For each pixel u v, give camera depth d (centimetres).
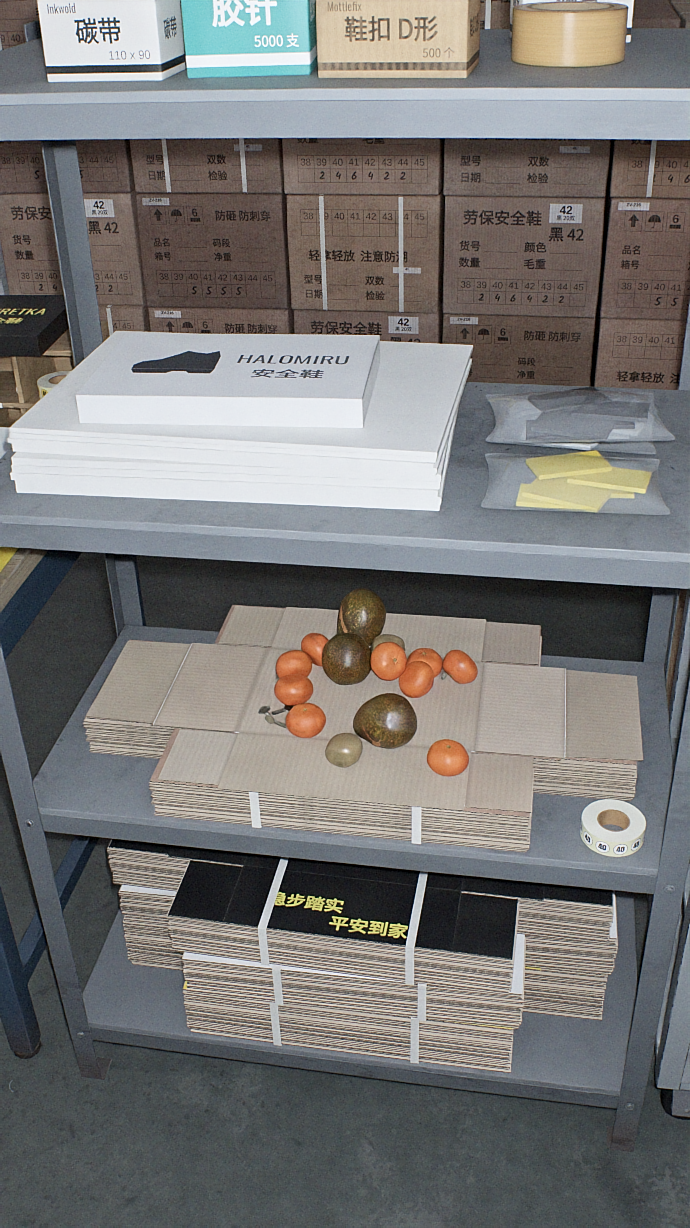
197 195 308.2
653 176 286.2
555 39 107.7
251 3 106.4
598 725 158.5
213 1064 190.8
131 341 147.9
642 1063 163.4
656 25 305.3
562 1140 177.0
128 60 109.7
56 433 134.0
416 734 158.3
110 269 324.5
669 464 137.9
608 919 166.5
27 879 227.8
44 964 209.6
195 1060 191.5
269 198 305.1
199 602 312.1
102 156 307.9
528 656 172.8
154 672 172.6
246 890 170.4
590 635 292.7
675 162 283.4
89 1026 182.0
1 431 196.0
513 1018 165.4
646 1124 178.6
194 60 109.6
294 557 128.9
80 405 134.0
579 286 303.2
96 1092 186.9
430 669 163.1
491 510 129.6
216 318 325.9
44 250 324.8
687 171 284.1
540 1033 177.1
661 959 151.7
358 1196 170.5
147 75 110.1
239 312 323.8
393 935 162.2
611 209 292.0
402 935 162.2
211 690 168.4
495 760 153.1
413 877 171.5
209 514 131.1
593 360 338.4
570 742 155.7
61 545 133.6
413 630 179.7
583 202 291.9
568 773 154.1
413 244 305.0
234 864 175.1
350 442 128.1
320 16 104.5
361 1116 181.8
